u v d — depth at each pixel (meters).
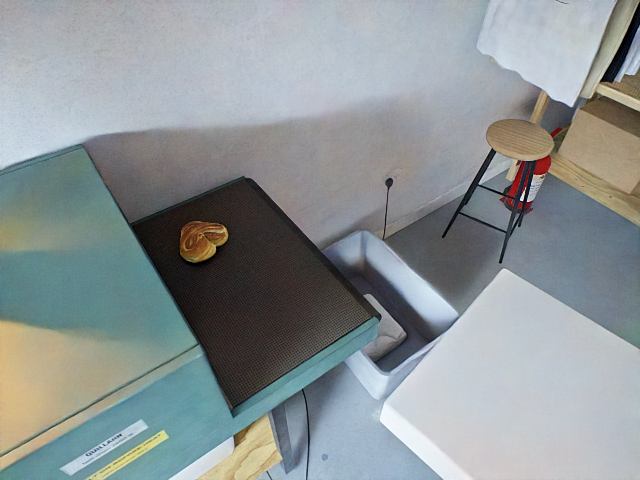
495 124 2.060
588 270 2.300
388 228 2.396
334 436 1.726
